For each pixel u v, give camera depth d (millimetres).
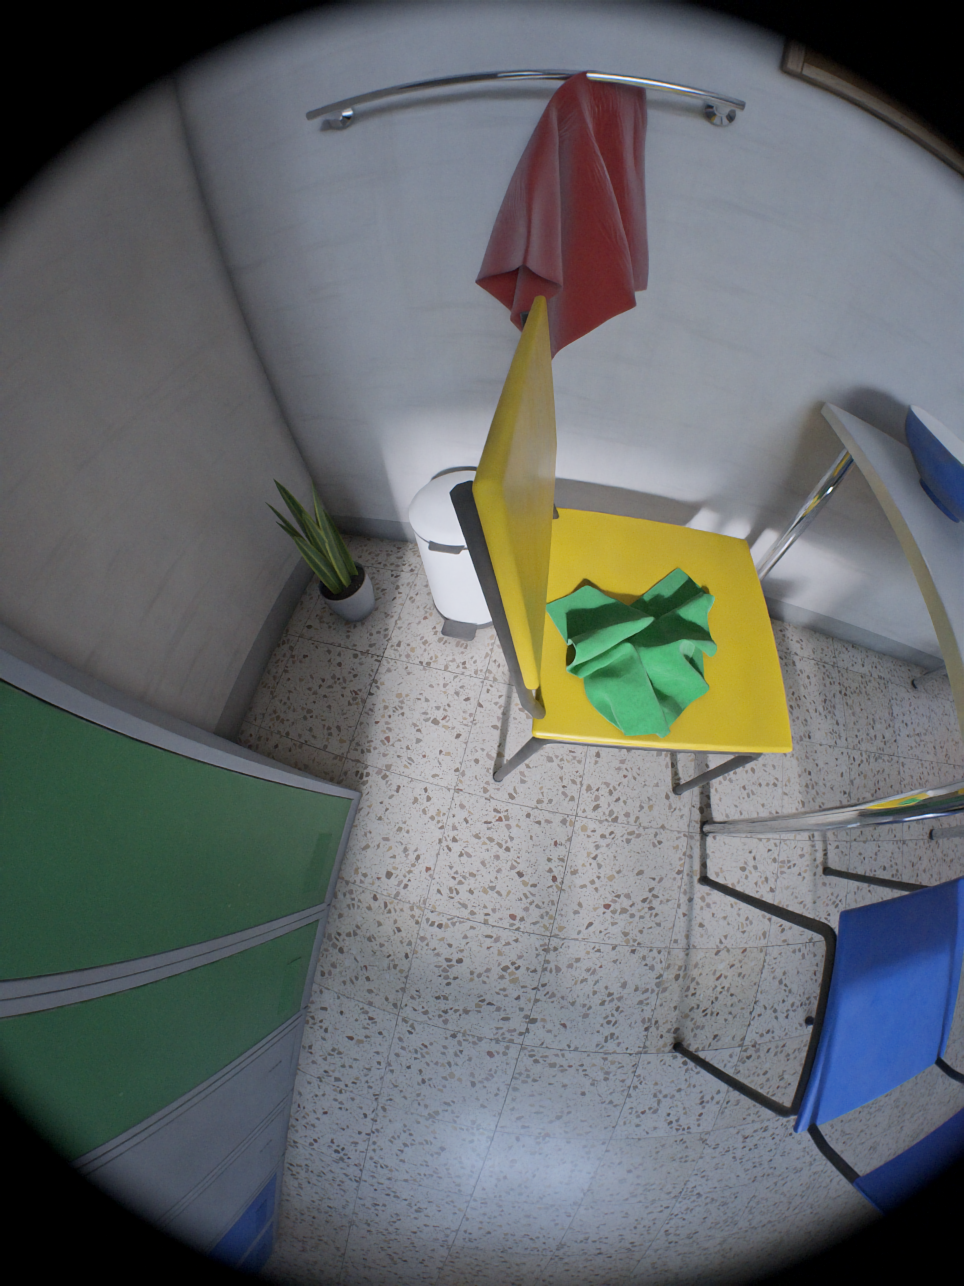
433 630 1047
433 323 543
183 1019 231
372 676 982
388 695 959
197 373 476
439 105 166
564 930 709
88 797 182
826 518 693
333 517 1142
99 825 190
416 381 669
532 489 236
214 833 350
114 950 172
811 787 838
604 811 835
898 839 734
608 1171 360
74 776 170
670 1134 410
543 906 735
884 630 934
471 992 637
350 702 947
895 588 770
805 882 719
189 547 624
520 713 944
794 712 942
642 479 788
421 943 688
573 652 508
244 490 740
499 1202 307
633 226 300
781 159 144
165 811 274
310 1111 426
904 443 443
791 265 288
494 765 884
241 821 403
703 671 495
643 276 383
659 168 227
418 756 889
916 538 285
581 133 173
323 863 646
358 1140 397
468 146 235
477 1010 616
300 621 1058
